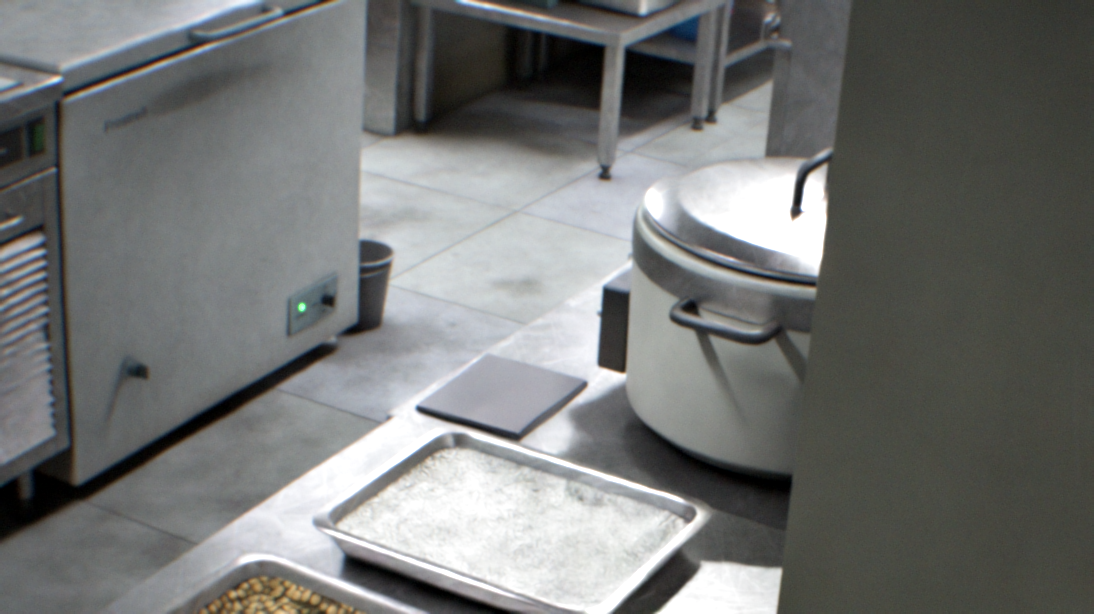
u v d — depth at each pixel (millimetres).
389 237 5021
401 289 4751
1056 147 1032
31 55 3355
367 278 4451
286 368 4342
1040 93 1023
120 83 3467
